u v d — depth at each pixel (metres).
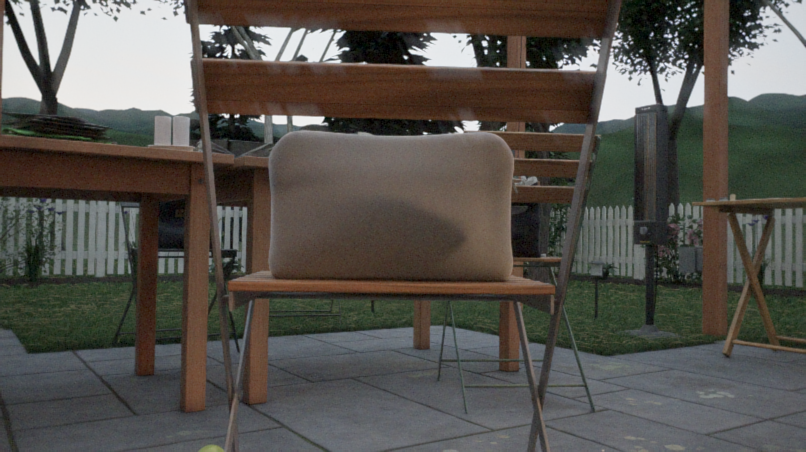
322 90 0.687
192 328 1.927
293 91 0.686
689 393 2.281
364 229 0.790
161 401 2.051
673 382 2.458
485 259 0.818
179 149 1.908
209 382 2.347
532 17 0.662
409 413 1.949
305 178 0.804
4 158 1.685
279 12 0.649
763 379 2.551
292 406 2.010
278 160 0.810
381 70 0.680
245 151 2.297
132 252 2.903
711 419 1.946
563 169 2.079
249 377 2.020
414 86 0.689
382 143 0.820
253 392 2.025
